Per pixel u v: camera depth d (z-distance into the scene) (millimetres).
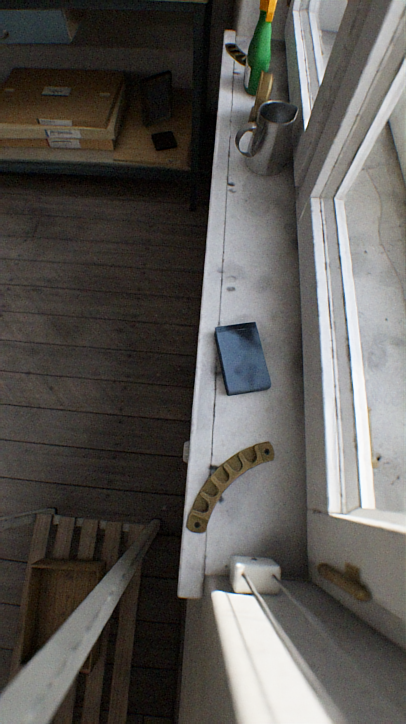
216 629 282
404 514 280
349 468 379
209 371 533
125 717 852
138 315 1512
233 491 471
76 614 332
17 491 1235
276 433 502
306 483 477
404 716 133
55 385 1386
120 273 1588
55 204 1731
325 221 512
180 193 1777
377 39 326
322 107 492
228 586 393
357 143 431
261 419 508
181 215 1723
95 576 973
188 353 1453
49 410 1348
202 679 344
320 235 502
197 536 449
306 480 478
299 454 491
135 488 1254
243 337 532
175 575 1154
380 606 276
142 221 1702
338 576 306
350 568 298
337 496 372
